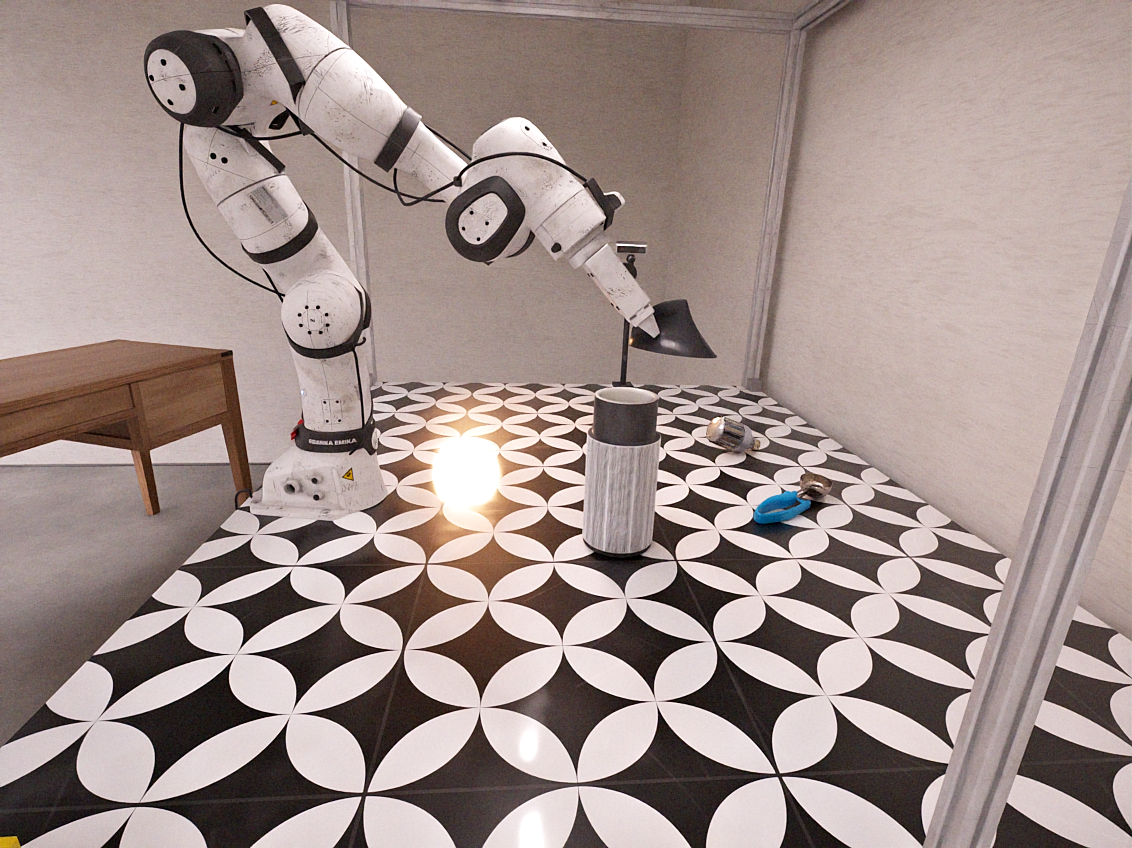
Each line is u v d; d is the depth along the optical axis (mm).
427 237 2909
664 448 1350
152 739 557
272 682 631
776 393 1851
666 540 948
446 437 1374
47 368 1906
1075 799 528
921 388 1208
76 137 2629
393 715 594
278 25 711
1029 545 268
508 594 795
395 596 783
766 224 1740
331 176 2780
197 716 585
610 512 869
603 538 887
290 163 2746
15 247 2743
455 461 1236
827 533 988
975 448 1070
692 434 1450
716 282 2369
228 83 725
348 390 956
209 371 2181
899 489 1171
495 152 732
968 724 303
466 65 2691
